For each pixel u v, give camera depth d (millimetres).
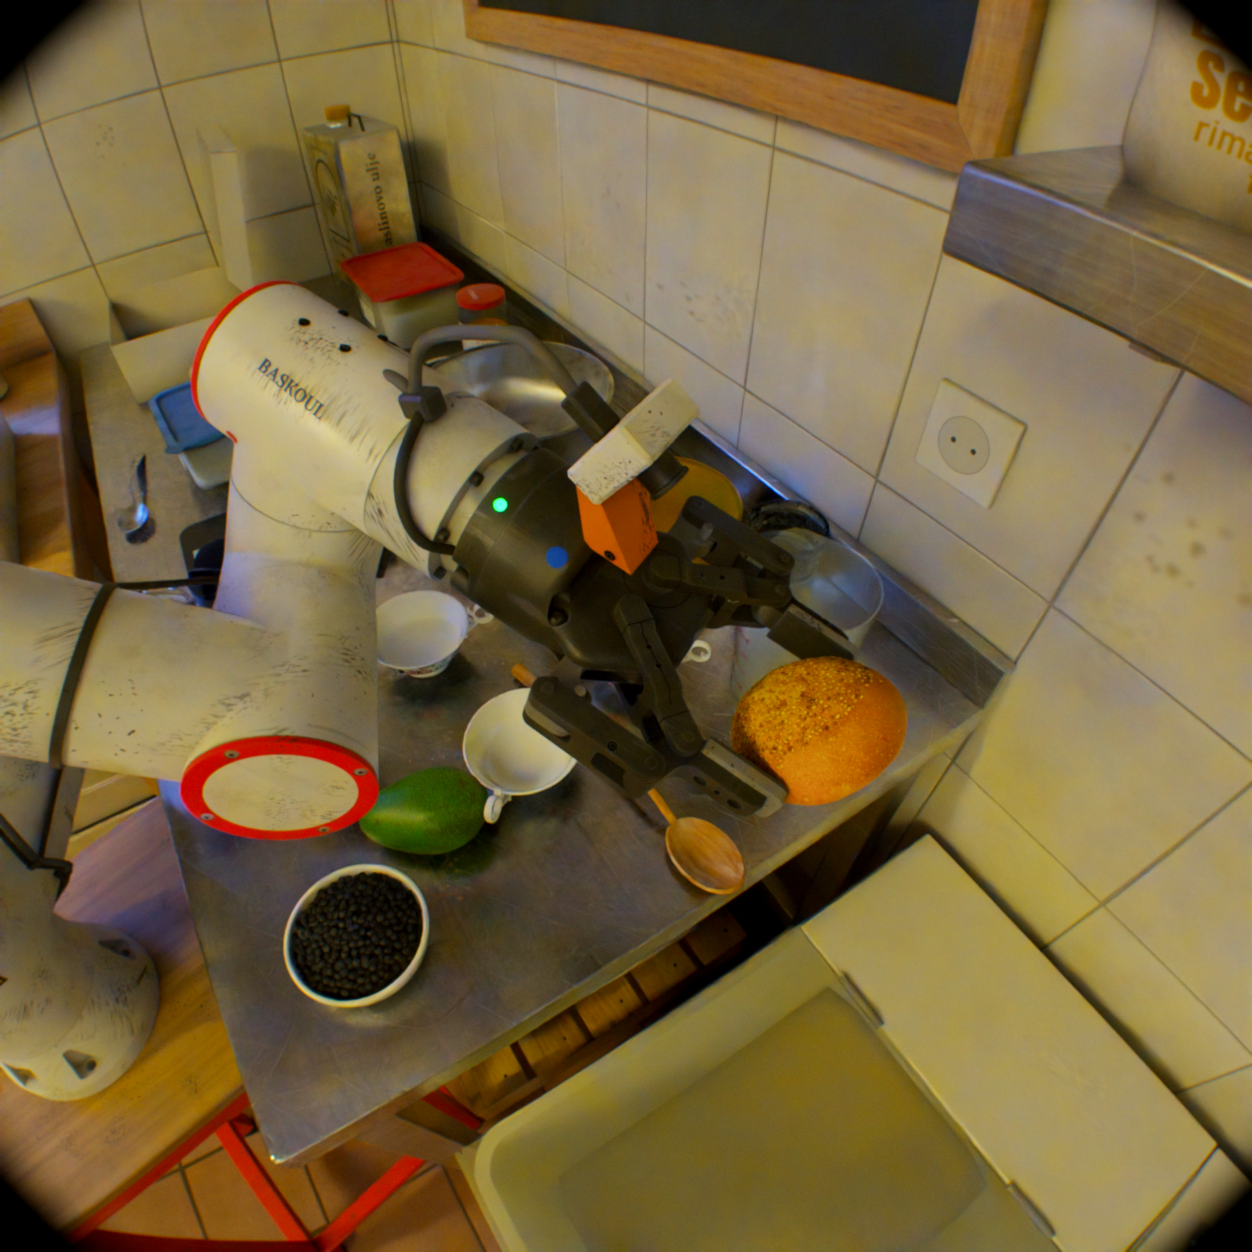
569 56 763
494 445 288
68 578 269
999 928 749
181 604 293
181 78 1028
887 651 728
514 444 298
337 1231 948
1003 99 416
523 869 576
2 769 463
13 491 866
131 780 1198
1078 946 718
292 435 293
